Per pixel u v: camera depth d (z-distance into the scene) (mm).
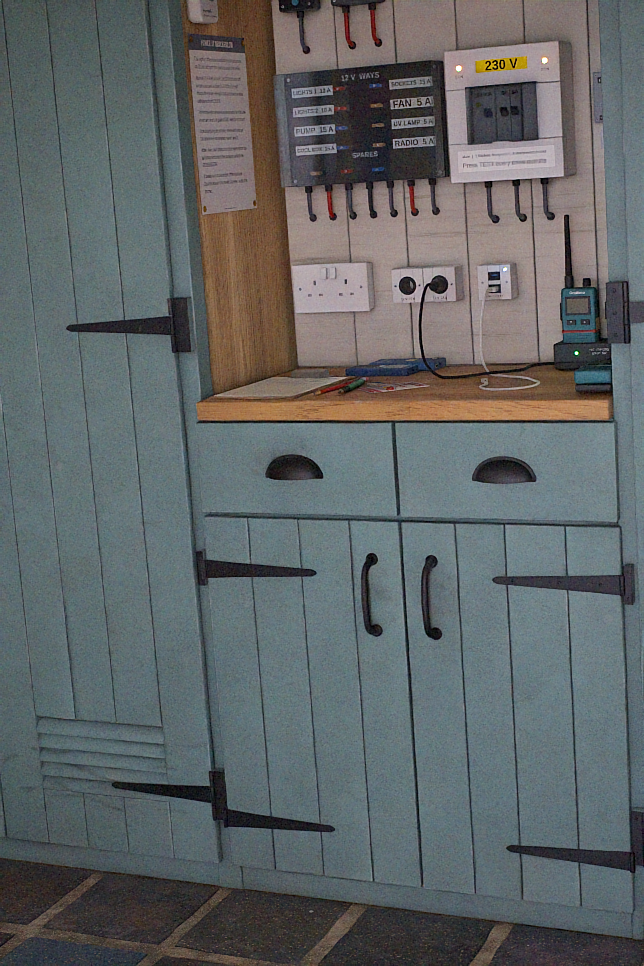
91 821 3028
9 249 2851
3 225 2846
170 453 2804
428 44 2896
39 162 2792
